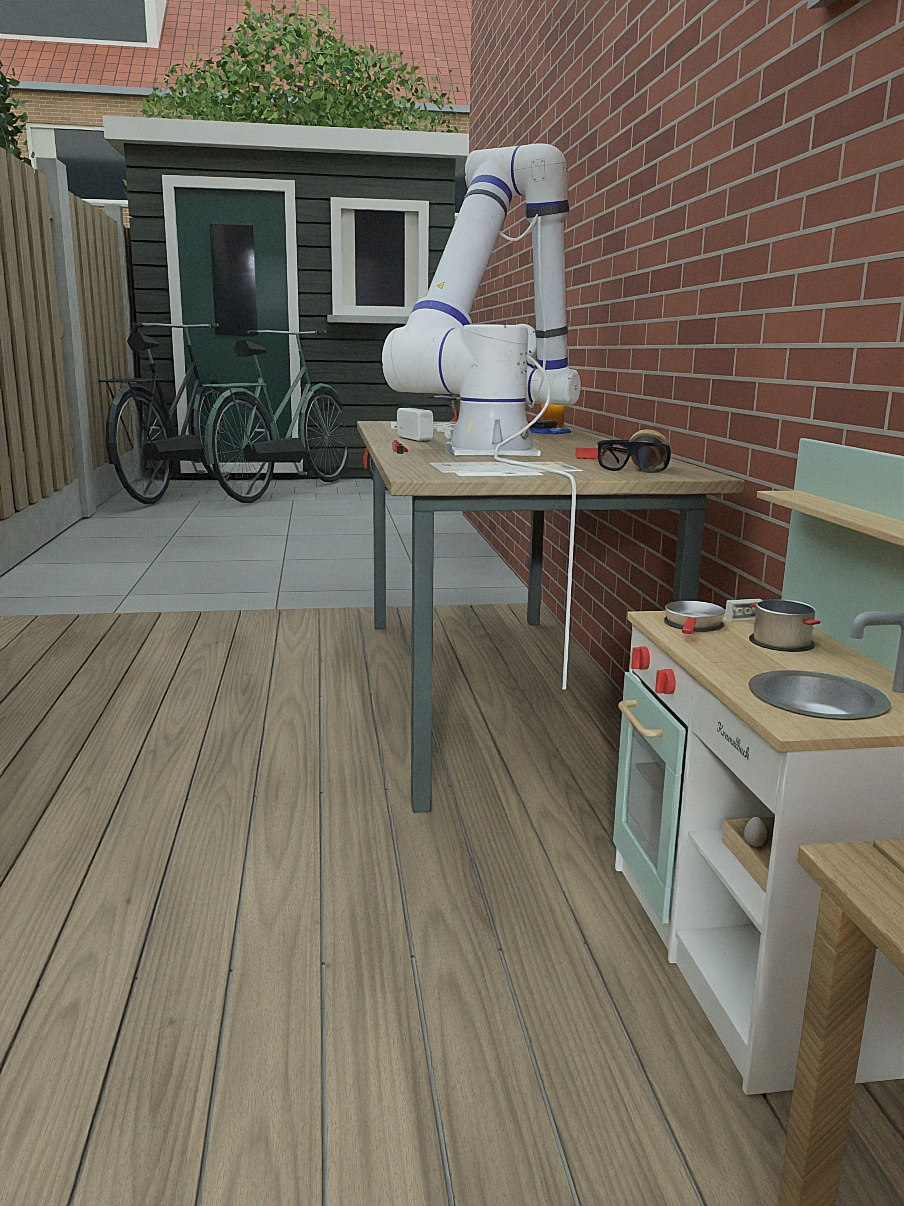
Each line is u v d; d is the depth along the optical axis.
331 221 6.490
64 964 1.453
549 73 3.322
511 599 3.693
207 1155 1.128
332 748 2.257
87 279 5.448
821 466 1.506
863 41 1.433
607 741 2.325
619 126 2.579
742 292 1.859
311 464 6.509
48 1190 1.064
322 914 1.613
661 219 2.283
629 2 2.476
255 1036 1.308
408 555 4.458
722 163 1.936
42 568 4.080
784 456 1.706
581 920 1.588
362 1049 1.287
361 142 6.328
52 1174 1.085
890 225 1.376
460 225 2.340
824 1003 0.932
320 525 5.183
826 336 1.556
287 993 1.396
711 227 1.997
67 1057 1.264
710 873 1.443
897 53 1.351
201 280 6.516
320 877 1.707
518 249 3.894
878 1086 1.236
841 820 1.121
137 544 4.607
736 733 1.219
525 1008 1.372
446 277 2.282
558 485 1.741
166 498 6.023
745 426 1.859
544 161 2.333
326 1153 1.133
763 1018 1.186
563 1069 1.257
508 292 4.116
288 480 6.939
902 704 1.200
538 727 2.404
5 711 2.452
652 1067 1.263
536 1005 1.379
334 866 1.741
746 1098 1.212
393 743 2.291
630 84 2.482
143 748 2.241
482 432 2.139
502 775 2.127
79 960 1.463
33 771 2.110
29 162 4.775
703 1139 1.148
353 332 6.768
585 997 1.398
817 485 1.519
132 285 6.782
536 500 1.804
